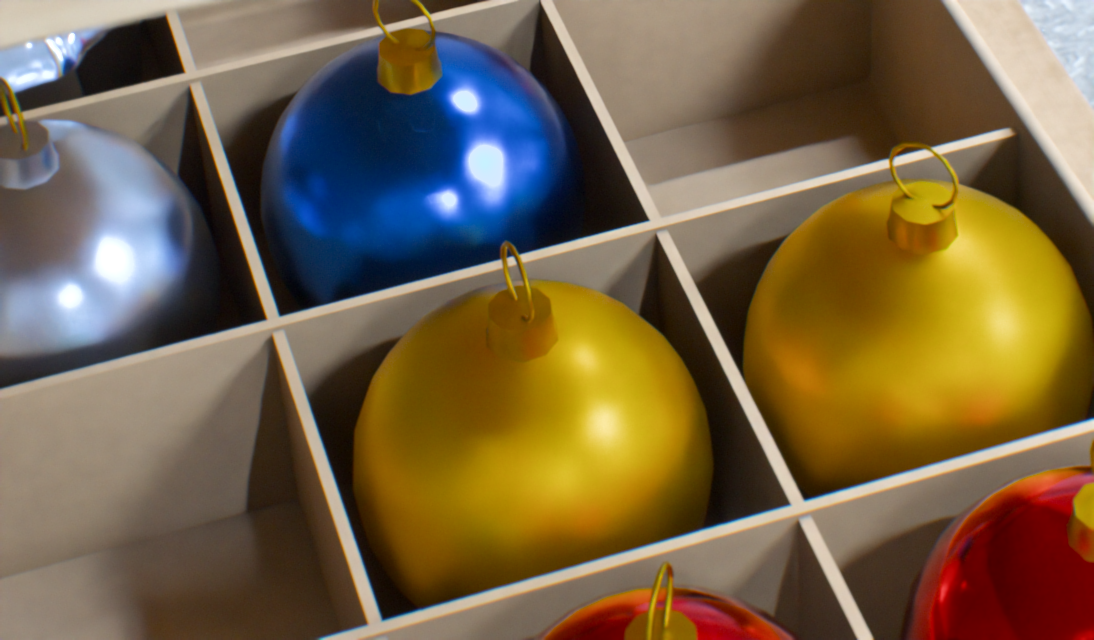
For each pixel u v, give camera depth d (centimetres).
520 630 45.2
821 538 45.4
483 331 46.7
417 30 51.7
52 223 49.5
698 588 43.4
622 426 45.9
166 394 49.6
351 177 50.9
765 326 48.7
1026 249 48.2
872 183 51.9
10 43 18.1
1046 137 51.6
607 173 53.7
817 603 45.8
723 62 58.5
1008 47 61.3
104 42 55.8
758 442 47.1
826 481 48.2
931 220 47.3
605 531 45.7
